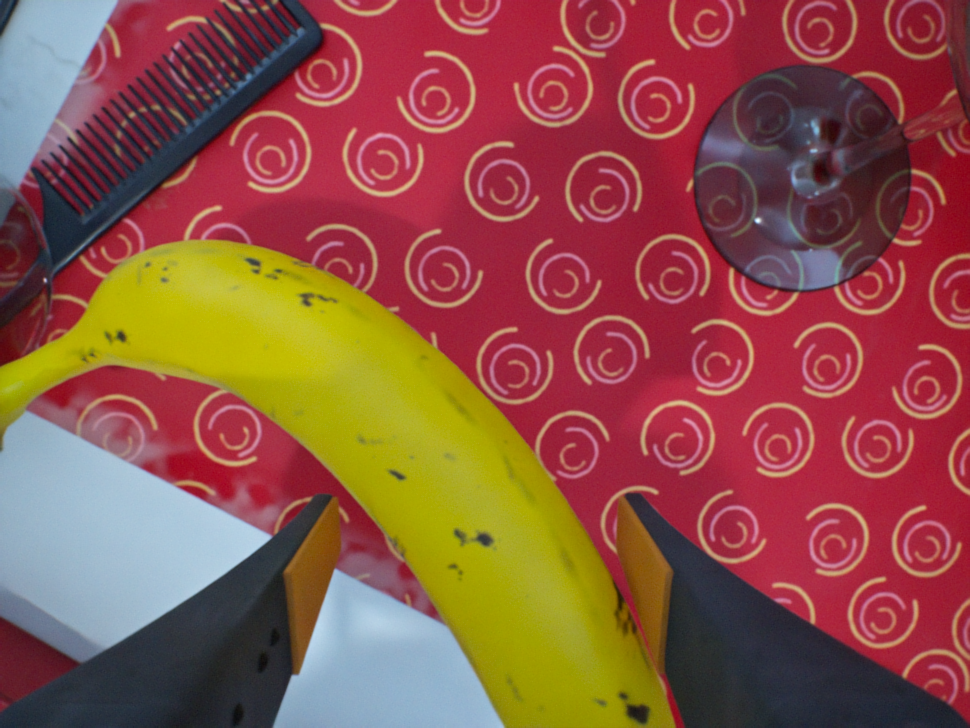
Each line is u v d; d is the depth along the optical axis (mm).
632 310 218
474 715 223
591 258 216
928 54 219
